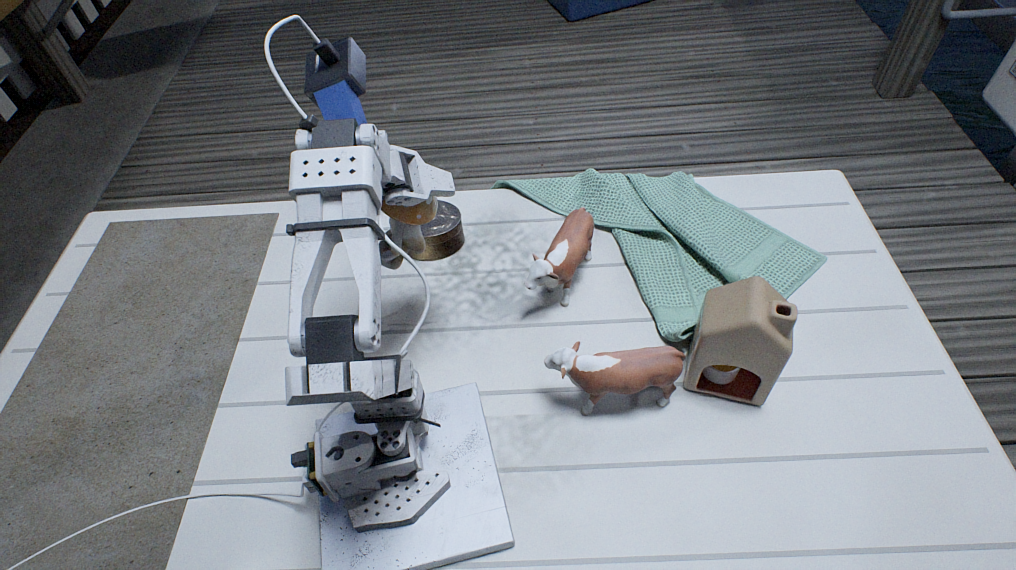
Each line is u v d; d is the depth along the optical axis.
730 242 0.731
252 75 2.137
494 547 0.511
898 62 1.747
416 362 0.651
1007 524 0.512
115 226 0.814
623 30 2.188
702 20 2.202
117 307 0.721
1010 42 1.799
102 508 0.563
